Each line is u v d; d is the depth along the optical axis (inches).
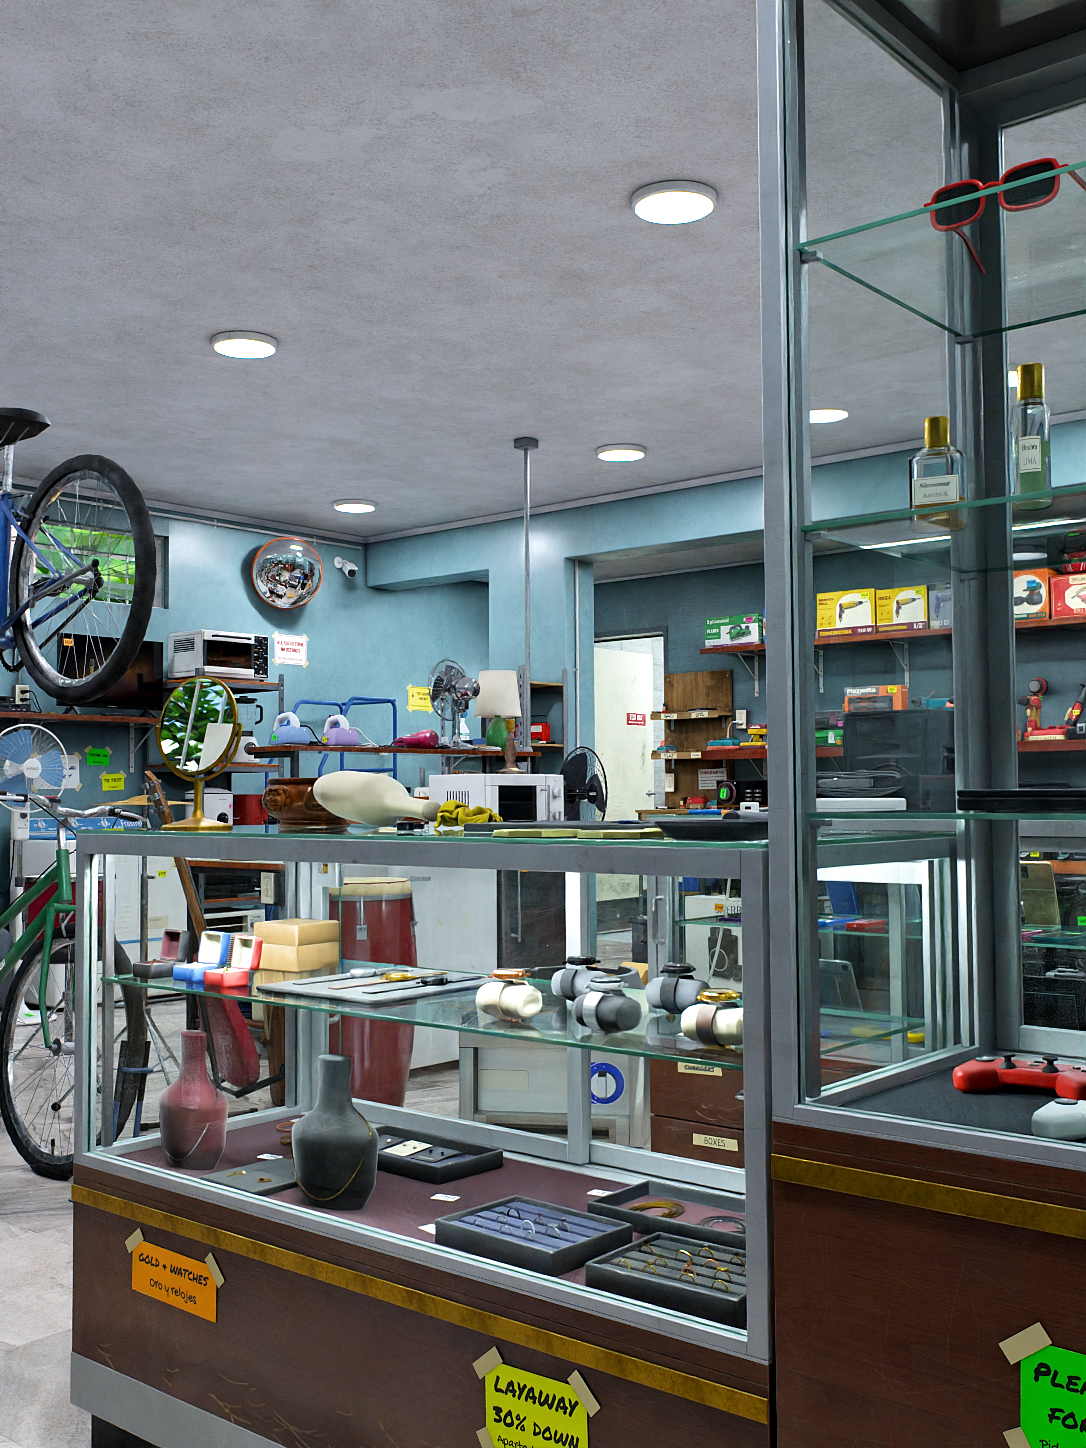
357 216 157.77
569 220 159.27
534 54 123.49
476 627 383.86
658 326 195.63
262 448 262.73
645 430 251.61
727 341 202.33
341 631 347.73
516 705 252.99
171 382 220.49
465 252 168.46
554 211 156.78
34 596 152.05
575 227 161.25
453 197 152.93
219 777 319.08
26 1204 140.46
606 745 410.99
